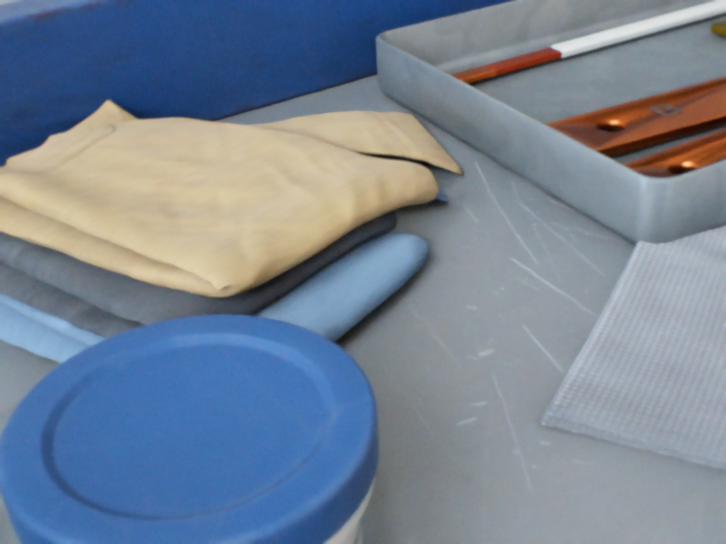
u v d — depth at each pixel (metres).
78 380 0.211
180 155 0.354
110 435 0.198
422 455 0.258
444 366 0.288
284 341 0.218
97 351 0.219
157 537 0.173
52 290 0.304
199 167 0.345
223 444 0.194
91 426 0.201
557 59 0.471
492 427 0.266
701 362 0.277
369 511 0.243
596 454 0.255
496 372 0.285
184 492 0.184
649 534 0.232
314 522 0.179
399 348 0.297
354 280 0.309
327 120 0.406
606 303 0.307
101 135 0.376
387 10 0.464
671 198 0.319
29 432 0.198
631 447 0.256
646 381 0.272
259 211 0.312
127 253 0.304
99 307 0.292
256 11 0.430
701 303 0.300
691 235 0.332
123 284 0.296
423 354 0.294
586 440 0.259
